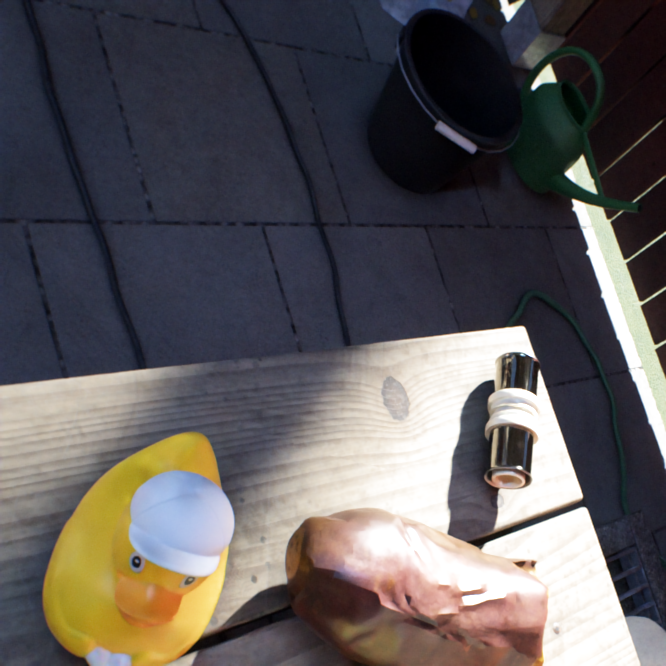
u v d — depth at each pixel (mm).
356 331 1492
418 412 426
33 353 1118
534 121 1860
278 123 1522
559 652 438
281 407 374
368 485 392
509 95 1641
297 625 347
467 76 1677
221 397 356
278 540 353
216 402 354
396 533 328
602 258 2076
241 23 1538
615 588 1671
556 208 2013
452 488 425
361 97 1687
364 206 1599
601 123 2012
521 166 1930
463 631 339
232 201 1404
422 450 420
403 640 325
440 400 438
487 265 1782
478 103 1697
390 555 320
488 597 348
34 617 285
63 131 1233
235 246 1380
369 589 310
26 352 1113
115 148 1291
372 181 1634
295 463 370
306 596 313
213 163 1402
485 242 1801
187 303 1290
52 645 286
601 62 1979
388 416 412
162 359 1235
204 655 318
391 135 1579
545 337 1835
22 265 1144
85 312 1181
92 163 1258
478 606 344
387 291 1571
